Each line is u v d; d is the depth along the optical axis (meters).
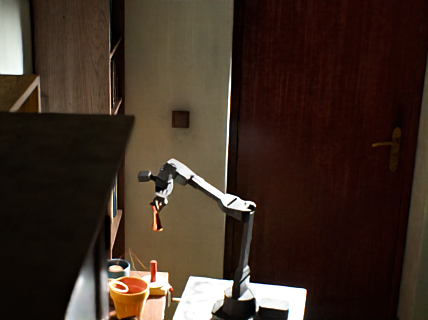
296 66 4.117
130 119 1.240
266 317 3.234
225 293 3.264
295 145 4.249
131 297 3.032
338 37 4.054
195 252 4.196
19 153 1.094
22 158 1.076
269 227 4.408
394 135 4.184
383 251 4.400
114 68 3.781
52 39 3.316
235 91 4.183
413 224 4.227
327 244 4.413
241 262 3.205
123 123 1.221
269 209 4.375
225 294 3.256
